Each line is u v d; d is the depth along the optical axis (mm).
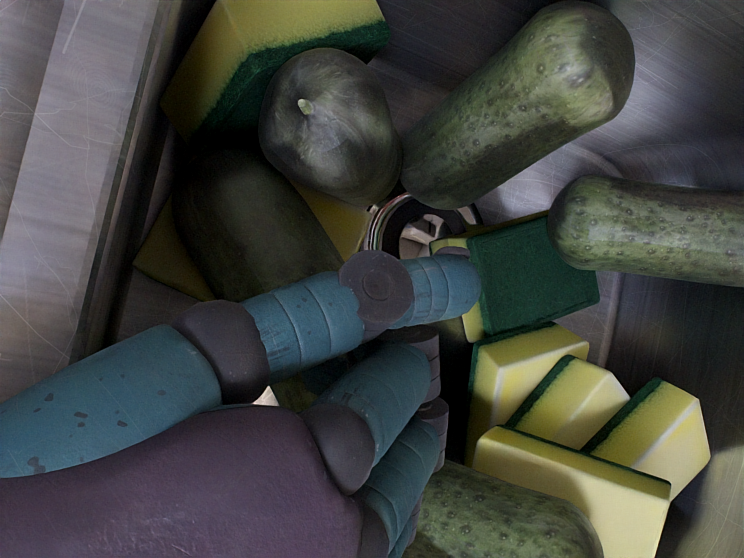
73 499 84
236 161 233
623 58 242
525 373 337
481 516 257
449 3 283
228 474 92
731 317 368
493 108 271
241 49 219
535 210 408
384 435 117
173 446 93
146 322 306
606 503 273
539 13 252
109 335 297
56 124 133
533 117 261
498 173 299
